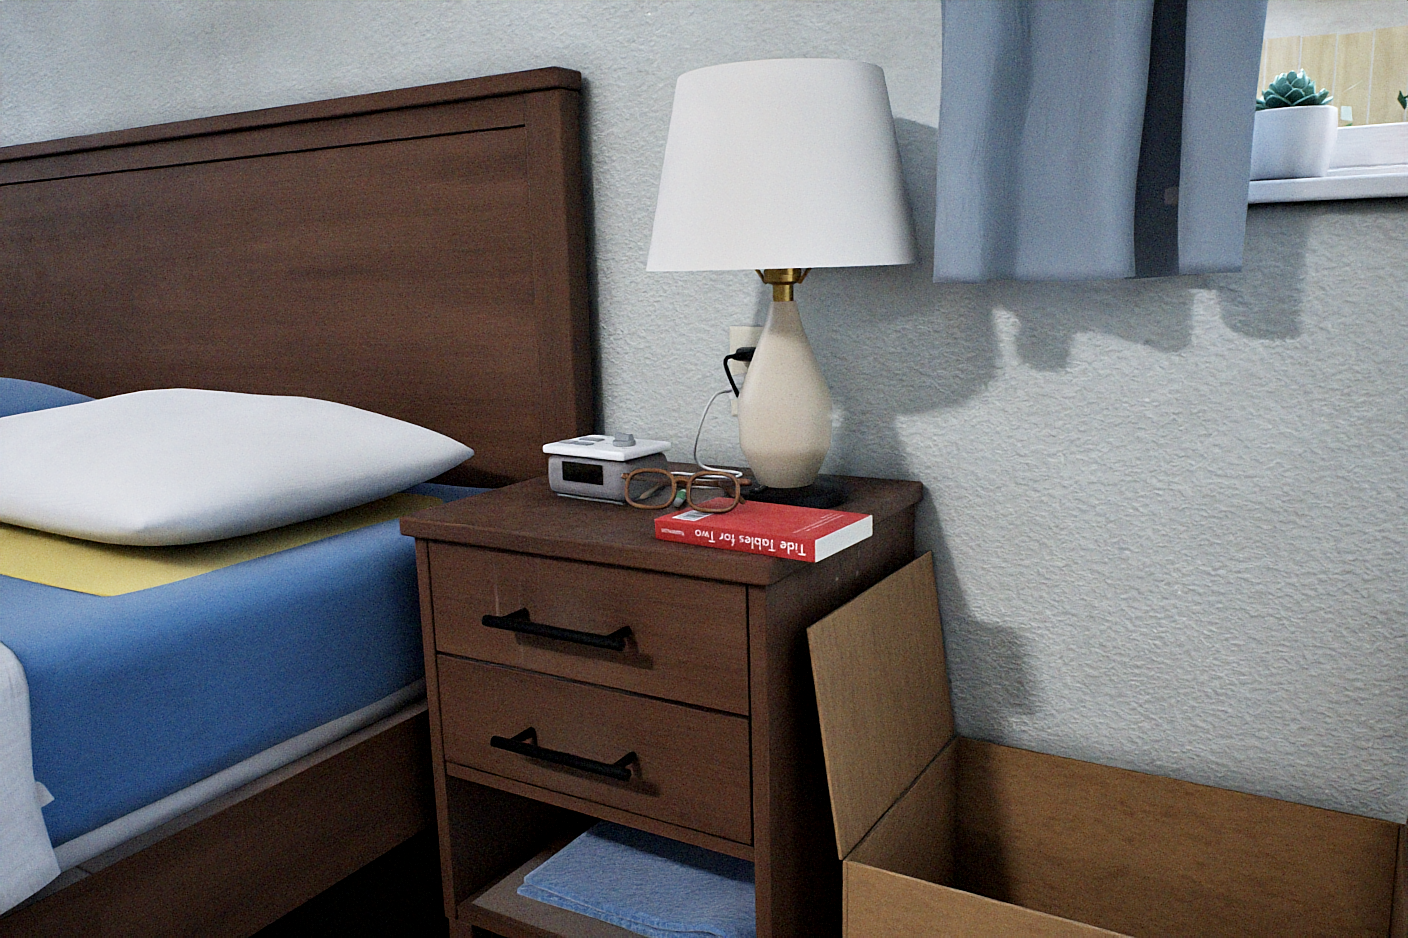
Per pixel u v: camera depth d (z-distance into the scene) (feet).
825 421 3.860
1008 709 4.266
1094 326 3.855
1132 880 4.025
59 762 3.141
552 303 4.812
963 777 4.304
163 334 6.332
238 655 3.588
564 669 3.697
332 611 3.890
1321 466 3.570
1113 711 4.057
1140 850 3.993
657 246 3.682
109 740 3.260
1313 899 3.719
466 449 4.708
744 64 3.431
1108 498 3.933
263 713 3.716
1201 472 3.759
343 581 3.921
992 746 4.222
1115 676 4.031
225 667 3.555
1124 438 3.869
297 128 5.451
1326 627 3.644
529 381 4.998
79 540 4.338
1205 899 3.902
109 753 3.267
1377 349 3.434
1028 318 3.967
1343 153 3.671
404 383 5.407
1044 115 3.527
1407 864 3.320
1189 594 3.848
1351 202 3.420
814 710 3.599
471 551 3.824
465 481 5.311
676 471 4.591
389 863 5.381
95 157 6.337
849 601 3.596
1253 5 3.126
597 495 4.029
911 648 3.999
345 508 4.404
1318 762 3.729
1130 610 3.962
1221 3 3.153
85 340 6.744
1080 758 4.153
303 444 4.173
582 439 4.215
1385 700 3.593
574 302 4.788
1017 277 3.613
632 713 3.579
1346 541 3.570
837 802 3.401
